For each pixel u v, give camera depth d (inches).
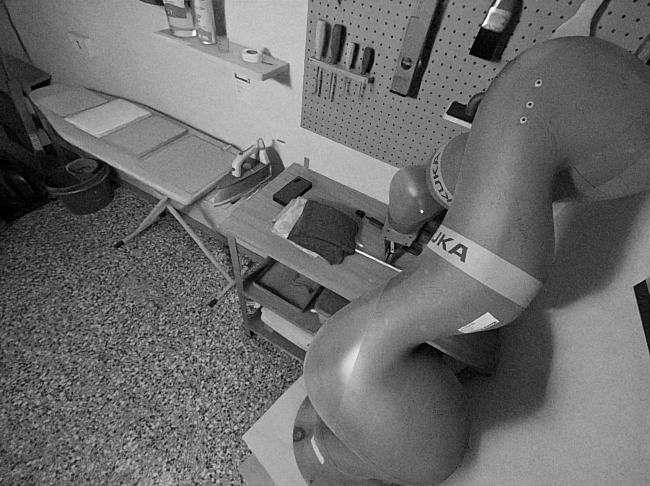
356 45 33.52
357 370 14.15
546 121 11.53
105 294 67.15
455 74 30.72
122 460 49.09
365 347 14.29
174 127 52.98
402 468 13.31
